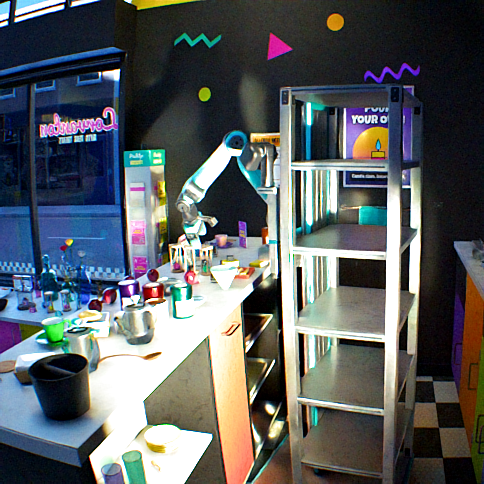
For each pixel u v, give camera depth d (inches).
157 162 116.27
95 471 51.64
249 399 83.73
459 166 121.79
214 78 120.49
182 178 125.53
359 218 122.94
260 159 62.87
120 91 117.85
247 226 126.99
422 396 120.20
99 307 62.47
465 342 104.87
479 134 120.14
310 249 61.44
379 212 121.66
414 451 96.19
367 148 121.53
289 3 116.27
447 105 119.26
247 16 117.25
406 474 79.85
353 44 117.60
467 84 118.07
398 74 118.45
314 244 63.27
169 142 123.96
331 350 82.36
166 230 121.34
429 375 131.56
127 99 119.56
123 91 117.83
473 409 89.55
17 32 108.10
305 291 74.58
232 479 72.27
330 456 68.69
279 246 65.15
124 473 54.51
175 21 118.01
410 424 83.61
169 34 118.71
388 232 58.74
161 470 55.98
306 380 70.89
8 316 103.73
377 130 120.63
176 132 123.41
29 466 33.13
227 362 72.69
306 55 118.57
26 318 103.86
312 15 116.65
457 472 88.60
